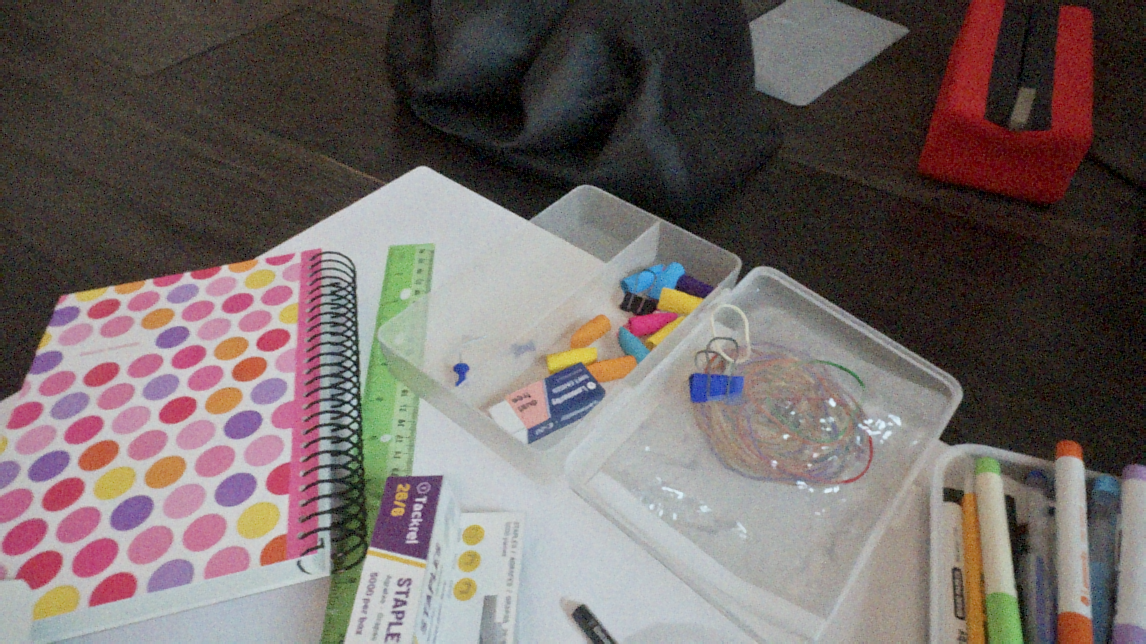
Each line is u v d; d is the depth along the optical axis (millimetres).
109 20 762
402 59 584
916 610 308
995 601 272
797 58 668
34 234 508
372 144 585
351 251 482
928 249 483
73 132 604
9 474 335
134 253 492
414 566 287
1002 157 506
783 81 639
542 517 342
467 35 516
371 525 340
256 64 687
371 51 703
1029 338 425
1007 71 548
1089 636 258
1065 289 454
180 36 732
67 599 288
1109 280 459
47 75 676
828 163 555
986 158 511
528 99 486
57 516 317
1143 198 518
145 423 353
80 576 295
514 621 298
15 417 361
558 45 486
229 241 499
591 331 406
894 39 698
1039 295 450
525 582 320
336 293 453
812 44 678
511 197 531
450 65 519
